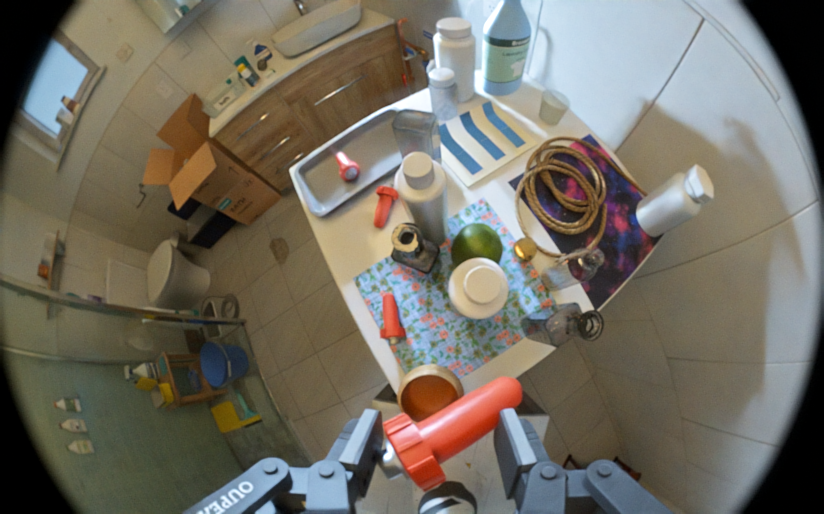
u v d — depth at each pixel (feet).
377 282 1.213
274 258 4.601
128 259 3.524
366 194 1.351
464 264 0.643
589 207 1.059
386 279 1.209
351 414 3.639
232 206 4.144
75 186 1.403
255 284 4.550
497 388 0.312
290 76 2.648
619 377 2.386
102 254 2.637
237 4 1.716
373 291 1.206
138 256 3.922
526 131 1.287
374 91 3.698
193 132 3.107
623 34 0.579
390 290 1.193
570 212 1.122
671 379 1.297
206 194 3.476
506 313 1.075
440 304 1.138
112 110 1.401
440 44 1.000
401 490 1.428
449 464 1.375
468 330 1.087
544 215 1.123
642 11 0.351
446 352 1.080
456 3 1.484
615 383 2.536
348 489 0.175
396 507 1.380
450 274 1.163
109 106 1.291
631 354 1.992
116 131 1.739
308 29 2.169
